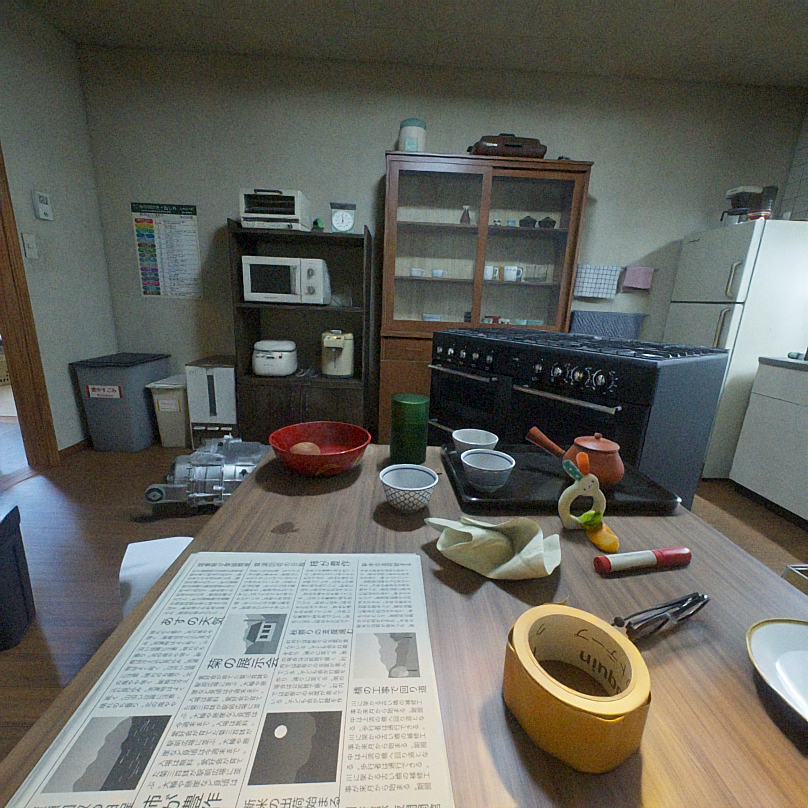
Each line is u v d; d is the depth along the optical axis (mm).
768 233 2166
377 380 3001
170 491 1801
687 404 1348
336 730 304
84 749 285
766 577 508
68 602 1352
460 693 340
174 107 2532
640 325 2832
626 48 2254
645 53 2290
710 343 2429
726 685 358
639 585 483
